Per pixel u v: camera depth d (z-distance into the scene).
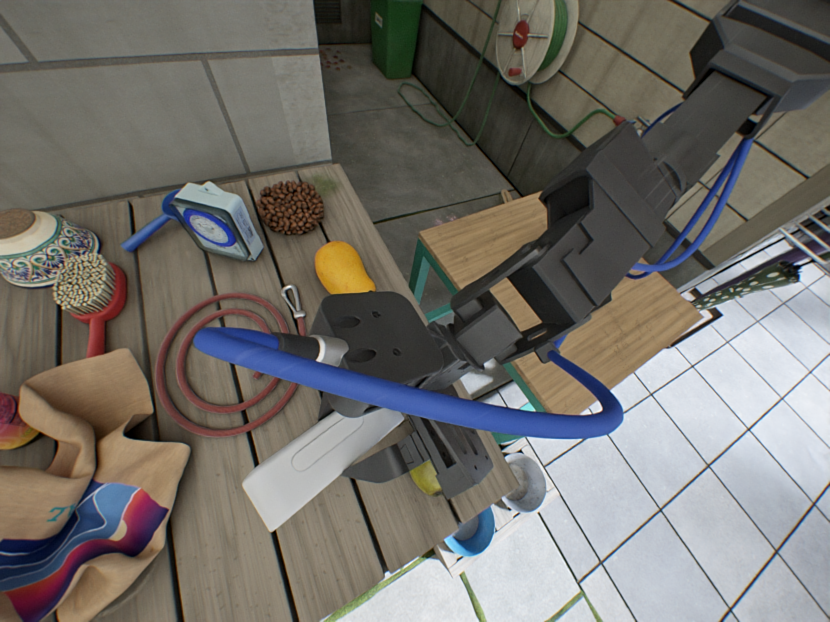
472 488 0.361
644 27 0.962
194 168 0.556
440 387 0.202
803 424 1.217
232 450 0.344
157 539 0.286
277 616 0.283
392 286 0.487
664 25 0.918
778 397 1.265
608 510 0.954
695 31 0.863
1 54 0.353
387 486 0.349
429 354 0.127
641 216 0.171
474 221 0.678
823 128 0.724
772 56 0.206
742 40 0.212
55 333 0.378
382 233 1.392
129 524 0.291
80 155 0.466
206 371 0.382
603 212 0.166
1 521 0.238
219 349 0.065
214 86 0.472
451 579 0.815
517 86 1.467
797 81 0.203
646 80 1.007
